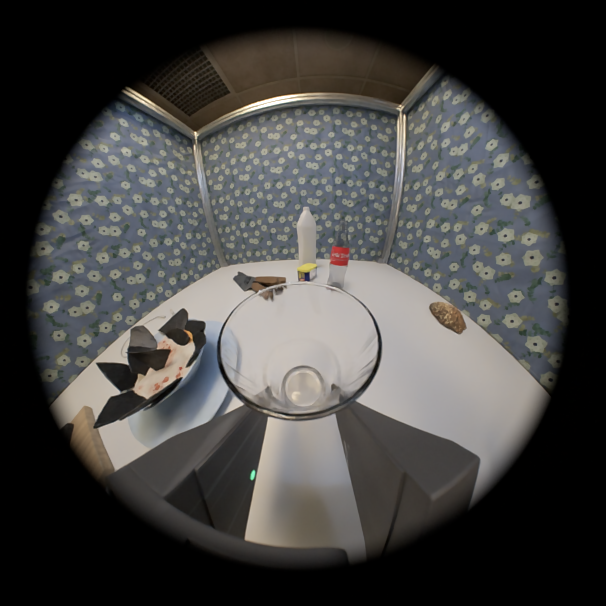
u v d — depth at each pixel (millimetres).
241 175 414
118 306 158
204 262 586
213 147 285
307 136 281
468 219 121
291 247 677
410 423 61
